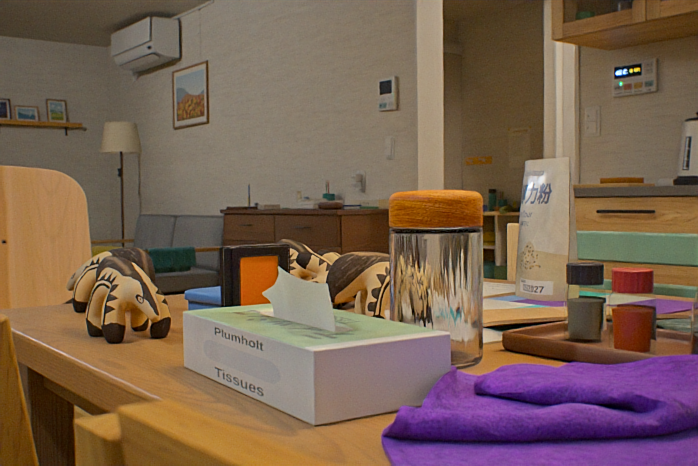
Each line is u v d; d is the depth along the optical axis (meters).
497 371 0.605
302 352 0.532
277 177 5.156
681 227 2.450
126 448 0.259
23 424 0.548
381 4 4.269
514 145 6.114
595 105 3.217
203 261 5.382
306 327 0.613
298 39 4.913
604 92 3.181
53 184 1.717
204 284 5.199
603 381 0.621
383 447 0.471
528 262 1.152
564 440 0.473
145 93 6.804
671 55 2.946
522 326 0.909
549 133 4.996
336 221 3.952
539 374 0.581
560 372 0.587
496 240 5.815
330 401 0.529
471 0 5.880
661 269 2.509
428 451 0.456
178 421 0.243
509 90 6.139
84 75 7.372
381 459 0.455
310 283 0.629
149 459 0.246
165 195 6.542
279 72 5.098
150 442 0.243
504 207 5.745
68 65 7.283
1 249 1.669
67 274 1.711
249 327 0.616
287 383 0.551
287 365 0.551
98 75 7.449
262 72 5.265
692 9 2.505
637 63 3.037
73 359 0.761
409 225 0.686
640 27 2.730
